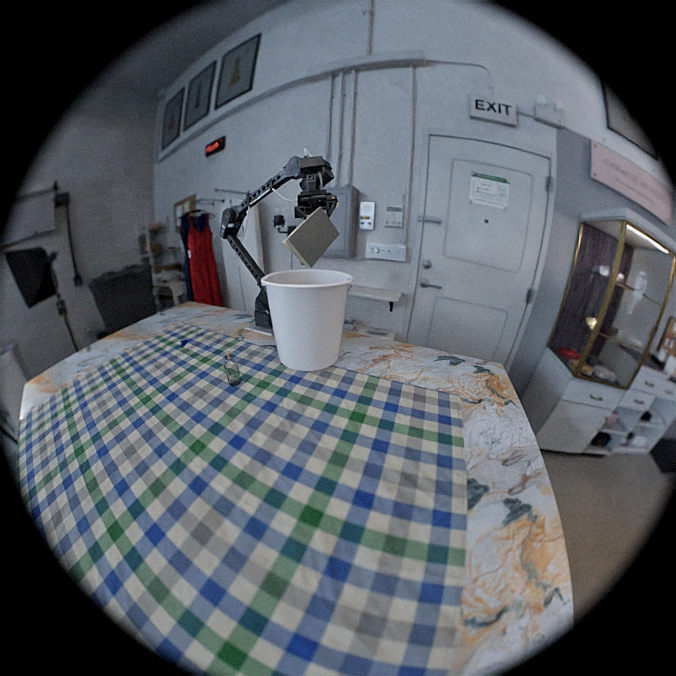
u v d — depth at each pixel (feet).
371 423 1.525
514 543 0.645
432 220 4.171
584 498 2.352
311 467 1.174
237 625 0.352
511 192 3.234
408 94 3.003
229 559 0.621
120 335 2.490
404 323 5.519
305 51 2.886
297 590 0.554
